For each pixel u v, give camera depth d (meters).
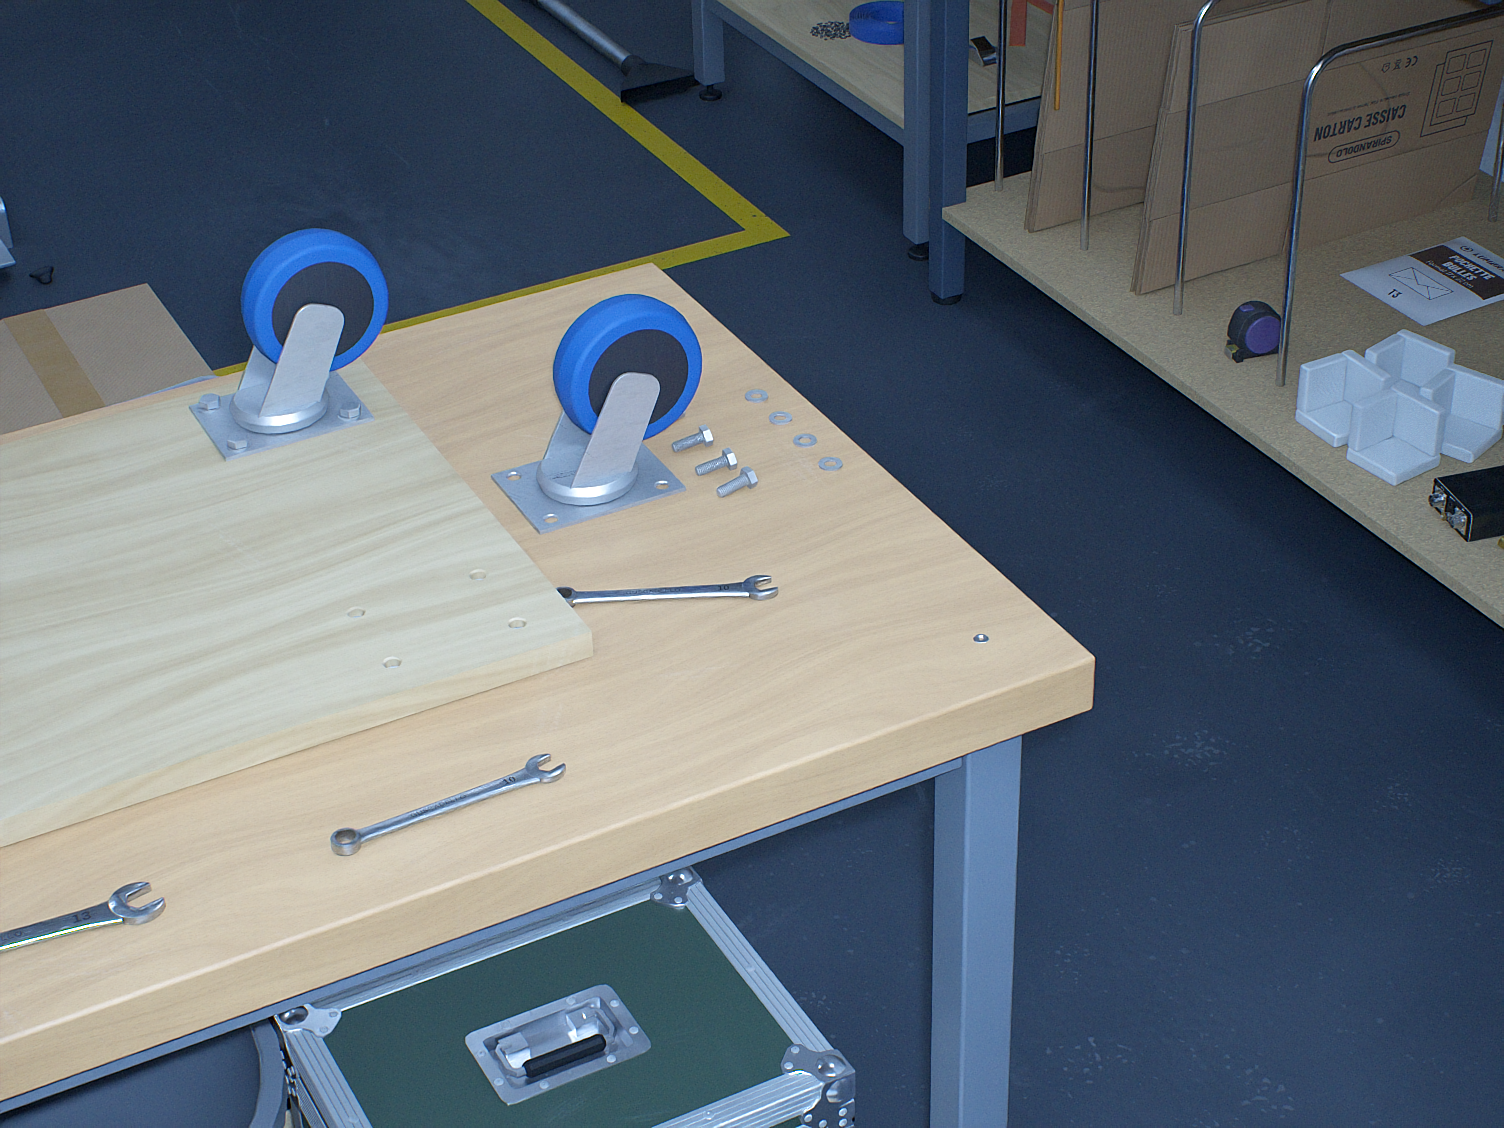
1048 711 1.552
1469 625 3.114
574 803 1.447
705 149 4.301
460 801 1.444
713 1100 1.872
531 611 1.571
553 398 1.823
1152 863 2.768
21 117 4.496
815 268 3.934
